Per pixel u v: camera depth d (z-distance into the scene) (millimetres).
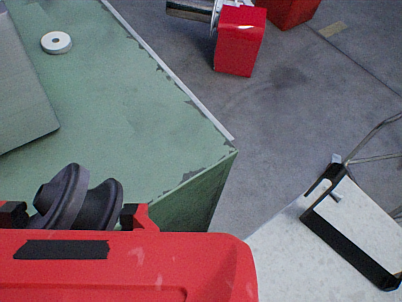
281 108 1759
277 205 1440
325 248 423
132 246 138
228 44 1697
